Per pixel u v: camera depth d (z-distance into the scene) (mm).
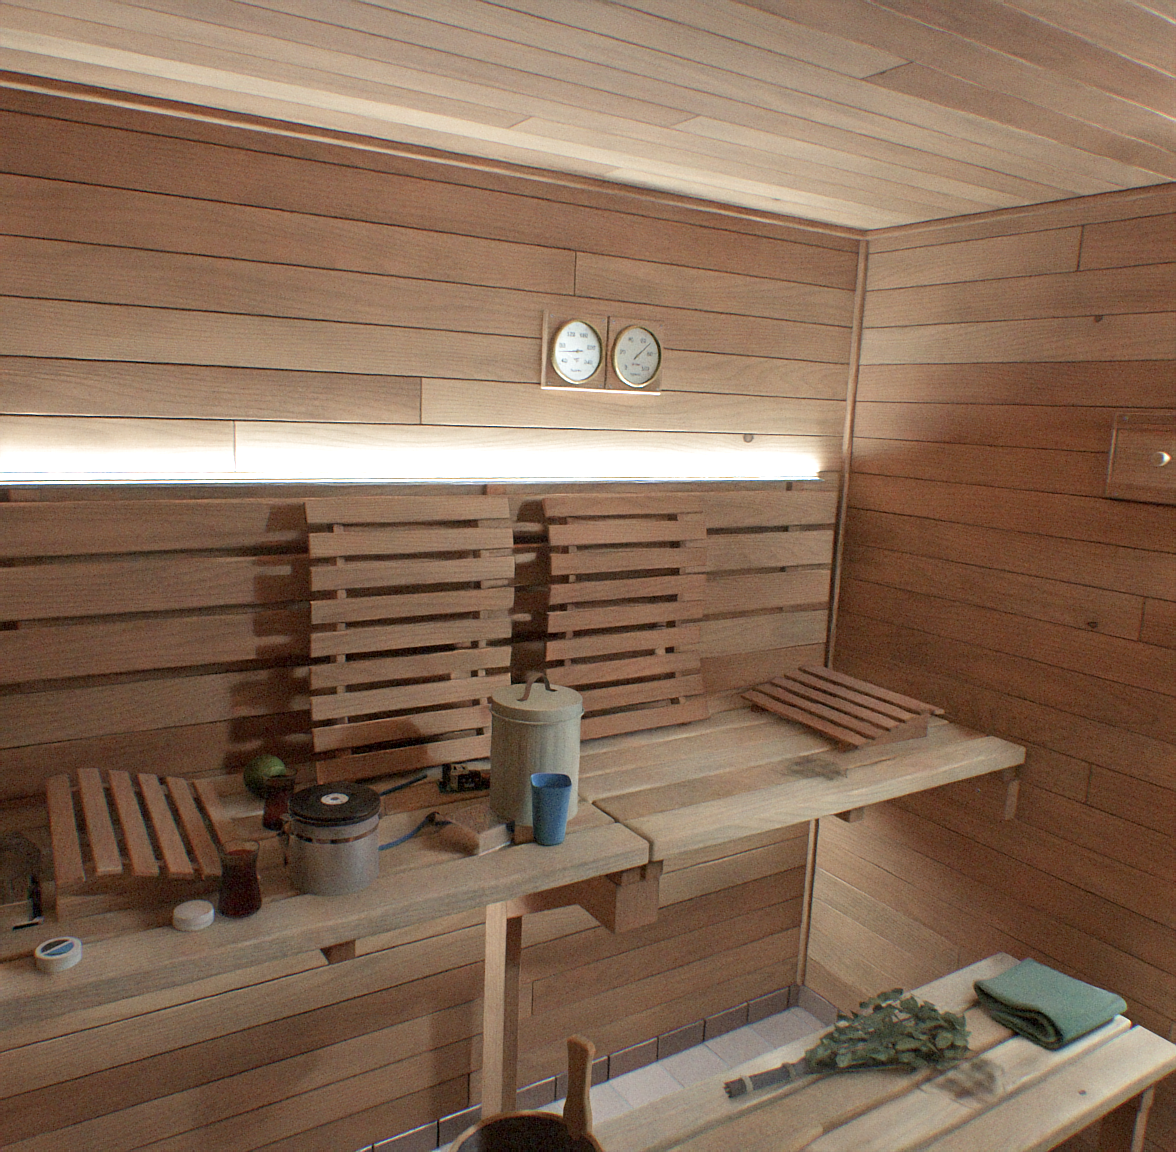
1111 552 1920
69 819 1367
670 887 2402
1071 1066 1773
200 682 1711
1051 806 2057
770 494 2313
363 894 1352
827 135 1578
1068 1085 1721
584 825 1610
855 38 1167
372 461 1815
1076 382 1960
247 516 1670
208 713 1728
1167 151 1576
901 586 2358
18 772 1577
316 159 1671
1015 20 1092
